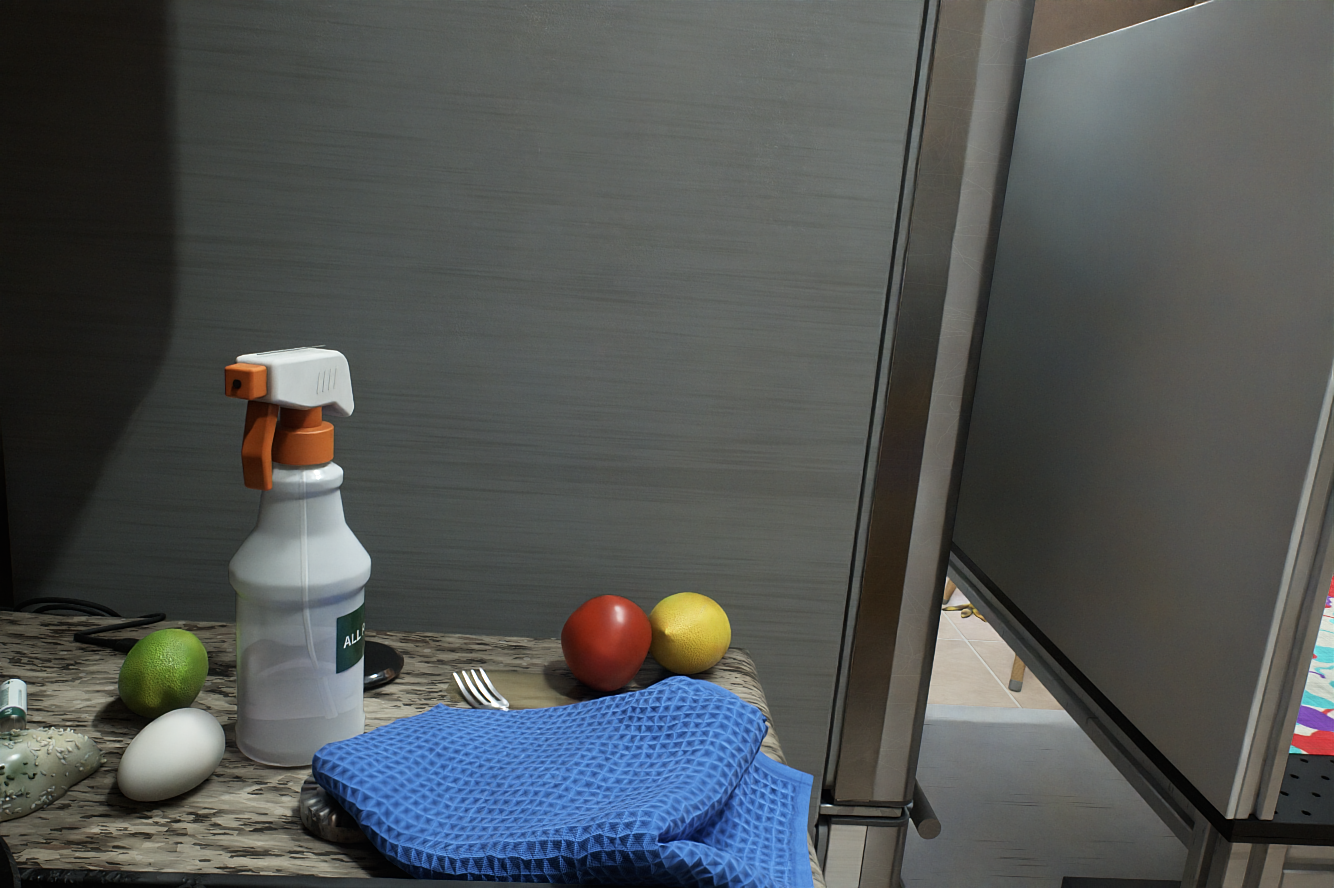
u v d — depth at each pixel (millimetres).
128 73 757
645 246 810
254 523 843
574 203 799
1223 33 799
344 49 762
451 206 794
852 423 855
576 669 678
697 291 821
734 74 784
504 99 777
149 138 768
